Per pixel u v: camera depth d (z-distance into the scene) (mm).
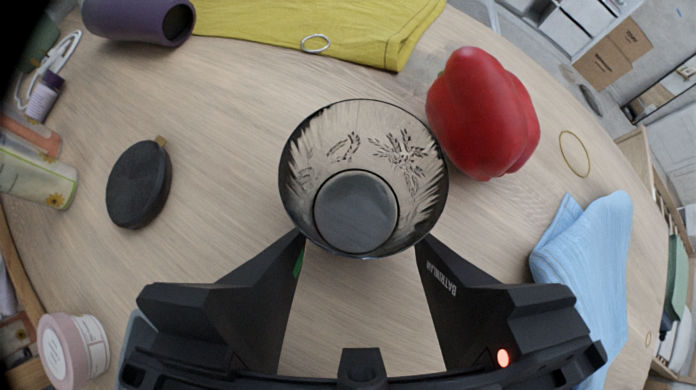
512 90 115
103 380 80
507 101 113
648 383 1137
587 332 52
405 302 154
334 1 181
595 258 176
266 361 74
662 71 1171
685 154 1557
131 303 104
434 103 141
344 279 147
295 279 106
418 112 179
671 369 959
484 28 229
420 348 151
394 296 153
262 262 80
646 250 251
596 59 1393
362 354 54
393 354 146
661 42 952
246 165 142
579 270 147
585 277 147
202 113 137
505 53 227
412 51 191
